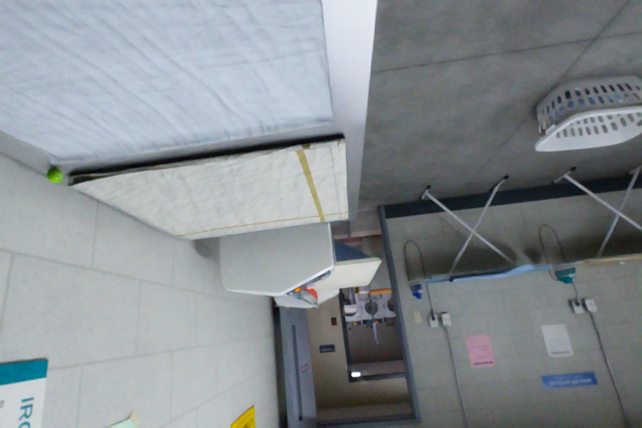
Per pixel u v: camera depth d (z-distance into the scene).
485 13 1.499
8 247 0.614
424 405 3.250
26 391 0.607
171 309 1.167
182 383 1.177
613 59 1.870
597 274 3.437
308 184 0.843
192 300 1.339
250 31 0.402
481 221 3.712
